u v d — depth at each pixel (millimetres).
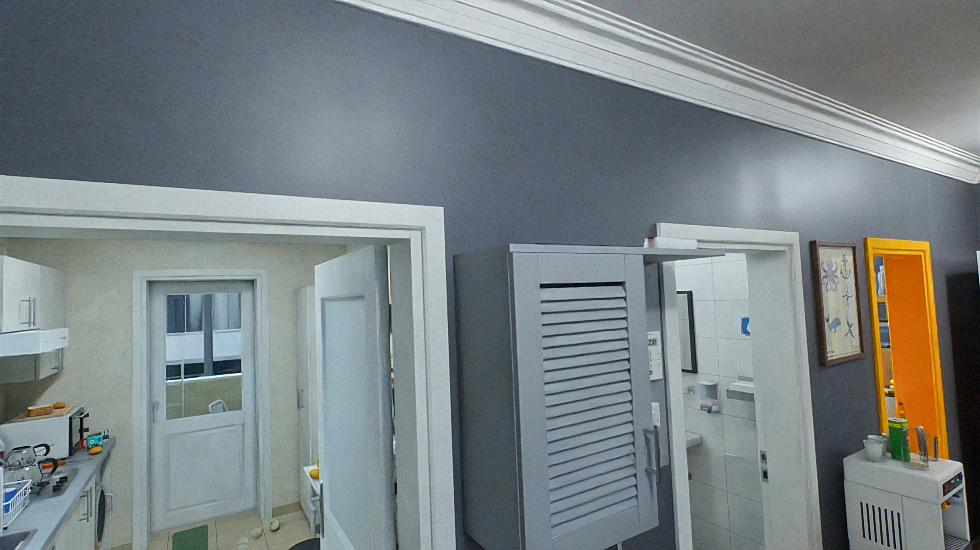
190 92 962
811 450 2114
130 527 3593
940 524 1889
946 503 1941
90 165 871
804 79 1985
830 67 1884
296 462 4230
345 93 1130
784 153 2197
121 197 879
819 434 2192
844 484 2169
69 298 3498
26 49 835
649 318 1614
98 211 862
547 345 1051
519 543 998
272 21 1055
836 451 2265
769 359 2215
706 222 1846
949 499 2087
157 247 3800
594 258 1140
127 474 3605
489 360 1097
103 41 894
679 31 1576
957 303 3312
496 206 1335
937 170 3228
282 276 4273
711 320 3176
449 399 1201
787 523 2152
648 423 1200
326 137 1100
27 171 825
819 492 2157
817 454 2170
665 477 1626
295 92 1070
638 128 1674
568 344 1097
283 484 4163
